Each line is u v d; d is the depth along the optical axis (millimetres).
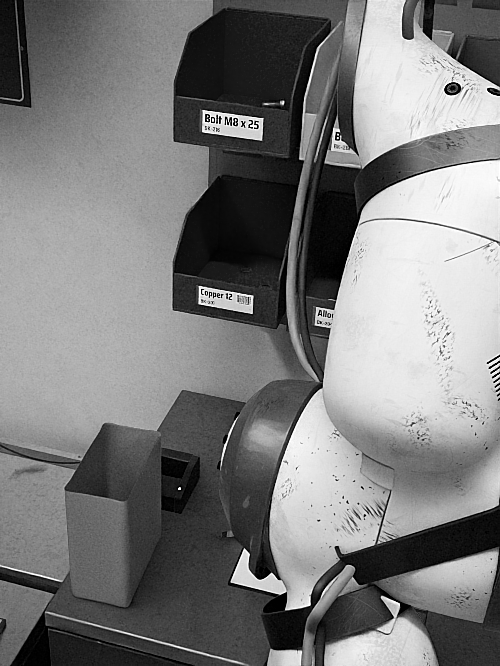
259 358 1501
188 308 1231
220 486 561
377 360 451
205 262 1341
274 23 1209
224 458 555
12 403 1695
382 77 493
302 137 1075
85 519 1095
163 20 1277
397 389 445
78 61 1340
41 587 1396
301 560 538
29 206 1481
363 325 459
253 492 537
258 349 1493
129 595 1147
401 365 445
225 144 1105
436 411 442
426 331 442
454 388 442
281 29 1210
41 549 1443
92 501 1079
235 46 1238
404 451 456
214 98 1241
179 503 1294
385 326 451
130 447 1203
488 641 1138
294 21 1201
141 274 1485
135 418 1633
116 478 1235
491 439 461
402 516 503
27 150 1433
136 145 1379
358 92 502
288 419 539
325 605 491
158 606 1161
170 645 1112
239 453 543
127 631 1126
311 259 1279
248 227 1361
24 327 1603
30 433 1719
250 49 1234
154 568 1215
